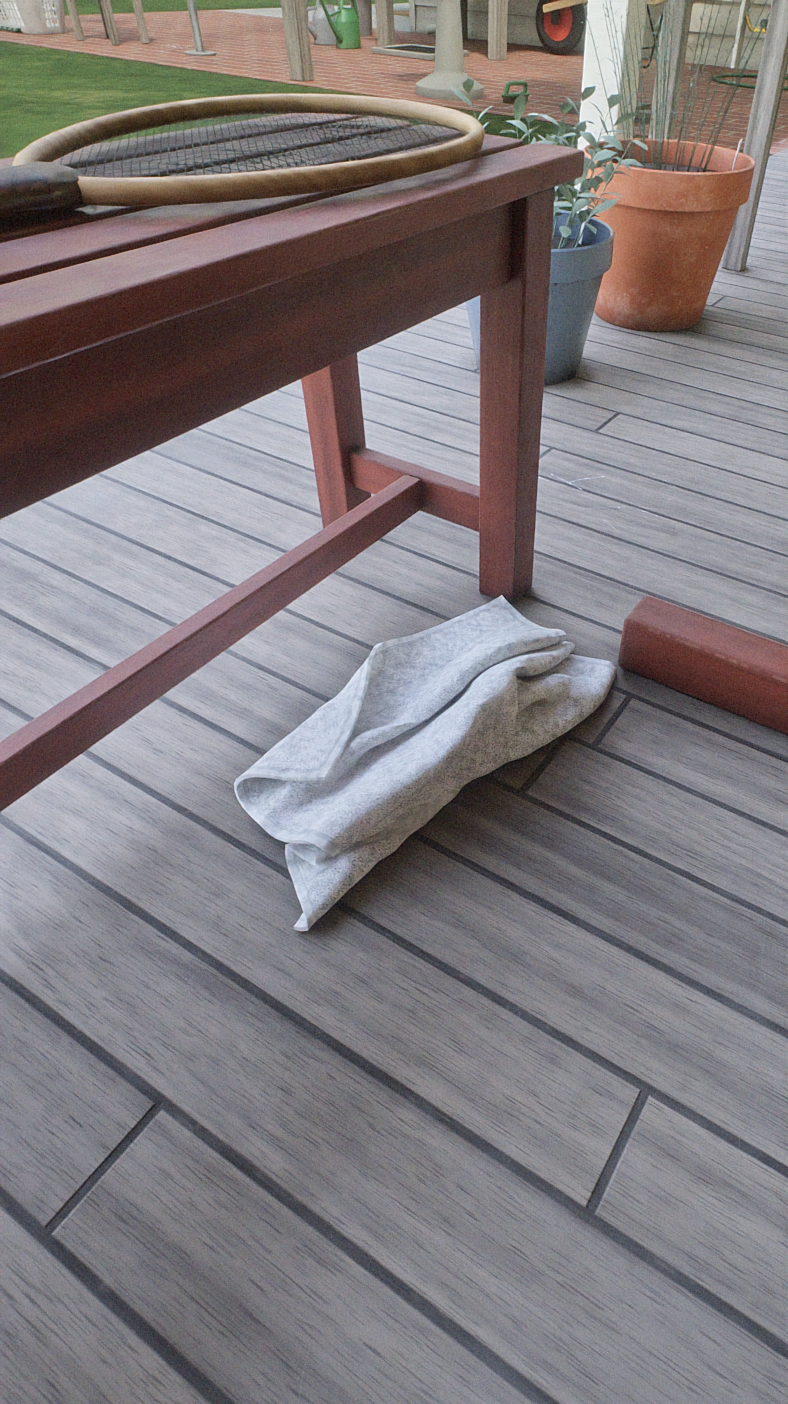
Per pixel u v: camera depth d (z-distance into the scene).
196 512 1.100
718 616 0.978
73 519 1.074
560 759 0.797
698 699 0.869
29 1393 0.440
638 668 0.881
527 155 0.693
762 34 5.398
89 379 0.424
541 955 0.642
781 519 1.153
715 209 1.508
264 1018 0.596
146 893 0.668
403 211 0.552
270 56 4.923
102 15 5.176
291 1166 0.525
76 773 0.758
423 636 0.915
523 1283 0.485
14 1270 0.479
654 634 0.843
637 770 0.790
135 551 1.026
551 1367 0.457
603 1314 0.476
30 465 0.414
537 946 0.648
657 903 0.681
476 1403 0.444
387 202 0.552
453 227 0.634
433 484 0.944
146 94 3.689
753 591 1.020
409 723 0.785
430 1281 0.484
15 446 0.403
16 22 5.241
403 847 0.712
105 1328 0.461
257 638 0.912
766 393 1.480
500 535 0.919
